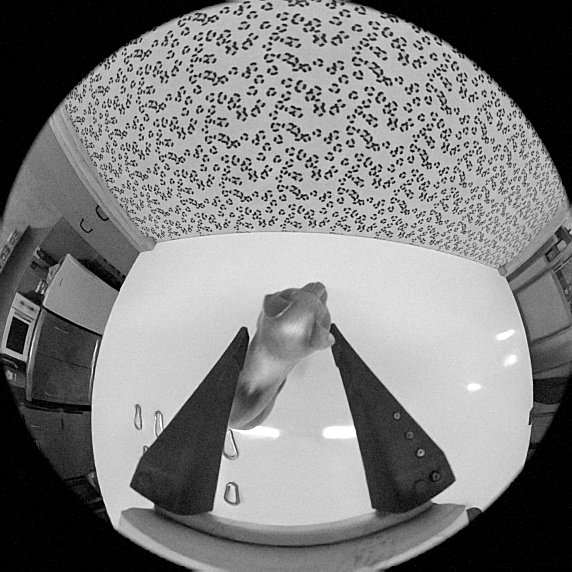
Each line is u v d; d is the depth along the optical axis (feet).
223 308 0.917
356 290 0.935
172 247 1.256
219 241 1.222
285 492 0.373
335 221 1.078
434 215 0.803
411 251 1.094
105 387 0.577
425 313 0.819
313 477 0.422
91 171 0.371
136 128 0.329
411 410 0.543
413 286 0.926
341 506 0.283
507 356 0.459
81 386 1.335
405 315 0.828
